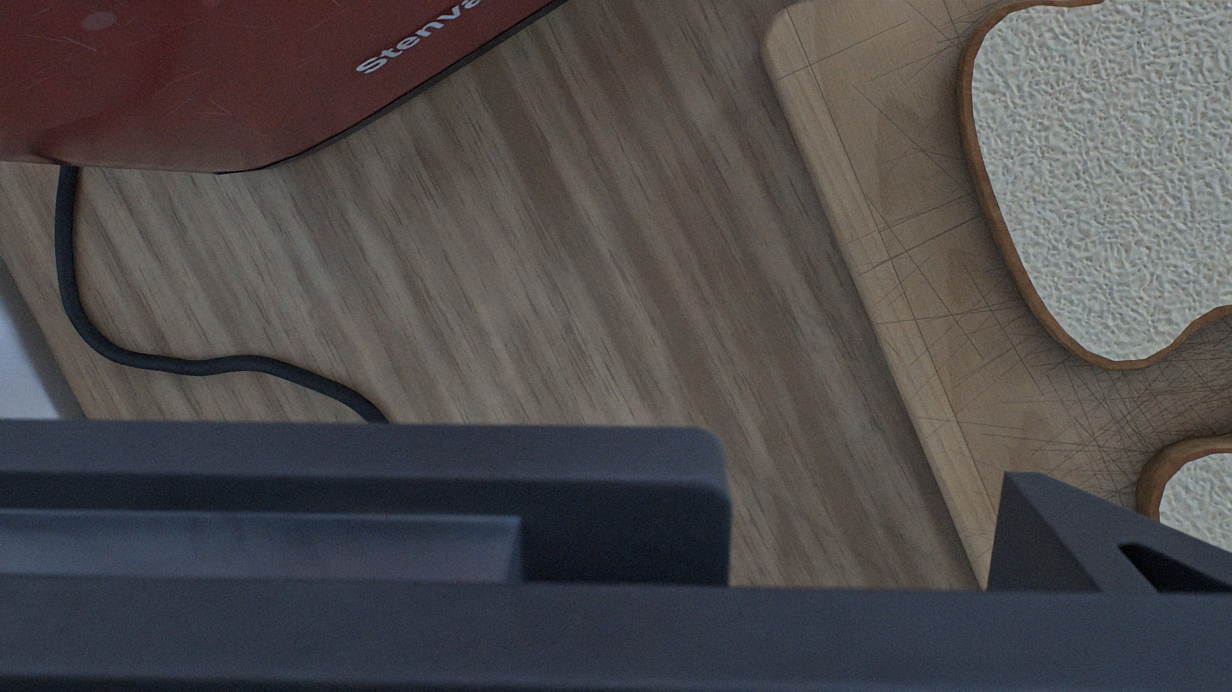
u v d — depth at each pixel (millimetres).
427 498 55
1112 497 298
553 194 343
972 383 303
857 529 335
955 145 294
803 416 334
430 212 356
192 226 381
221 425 61
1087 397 296
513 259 351
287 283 374
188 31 223
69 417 420
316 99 299
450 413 366
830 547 338
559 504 55
